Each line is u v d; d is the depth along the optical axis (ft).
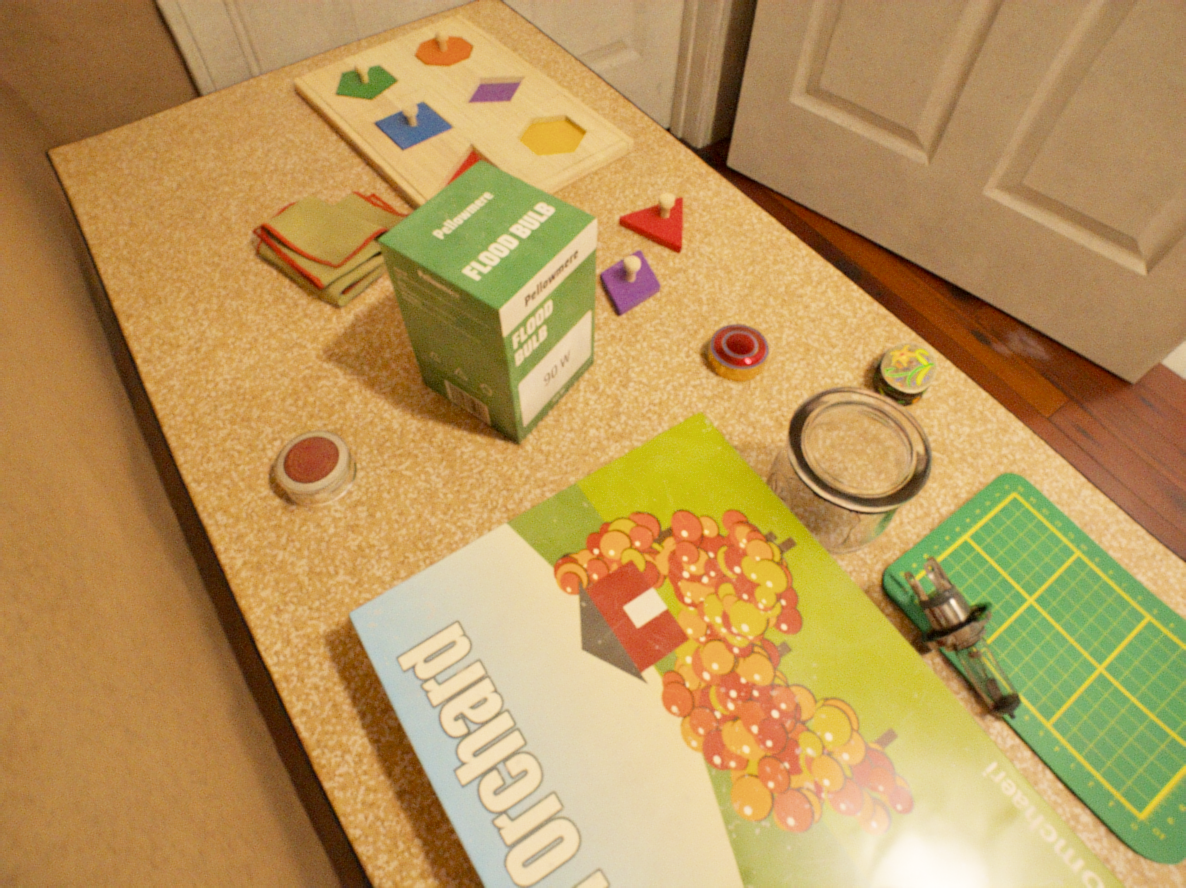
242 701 1.308
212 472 1.464
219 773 1.001
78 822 0.645
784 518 1.229
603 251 1.838
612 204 1.938
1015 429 1.553
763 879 0.934
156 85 3.203
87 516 1.066
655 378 1.615
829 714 1.054
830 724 1.046
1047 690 1.235
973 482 1.478
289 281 1.763
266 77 2.262
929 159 4.556
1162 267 3.991
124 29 2.988
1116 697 1.228
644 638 1.112
